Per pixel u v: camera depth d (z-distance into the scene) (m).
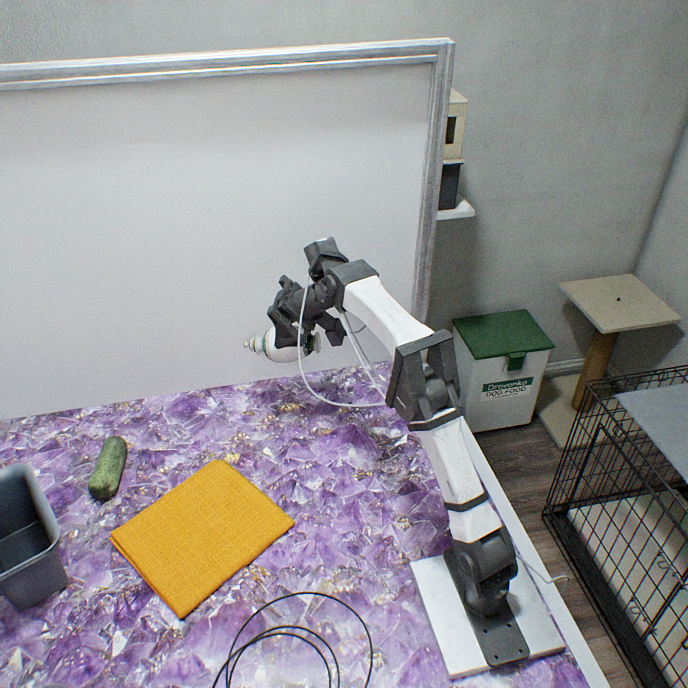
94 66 0.917
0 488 1.040
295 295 1.140
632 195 2.143
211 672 0.908
